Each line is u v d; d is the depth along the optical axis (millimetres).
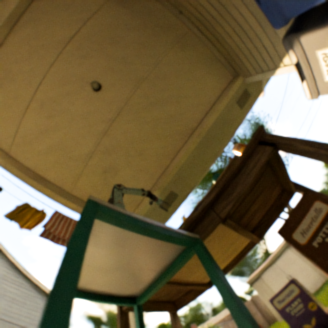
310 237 339
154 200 1048
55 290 99
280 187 732
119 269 389
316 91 681
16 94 1304
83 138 1779
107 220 288
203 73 1893
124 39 1477
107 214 284
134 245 367
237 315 191
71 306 95
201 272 669
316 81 628
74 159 1830
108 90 1666
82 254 162
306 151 363
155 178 2255
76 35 1291
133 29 1451
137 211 2246
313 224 351
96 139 1832
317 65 539
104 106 1721
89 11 1205
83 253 164
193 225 613
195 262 613
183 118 2055
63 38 1255
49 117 1555
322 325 153
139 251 380
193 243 386
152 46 1597
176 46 1666
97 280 386
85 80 1541
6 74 1159
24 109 1402
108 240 340
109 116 1782
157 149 2109
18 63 1172
